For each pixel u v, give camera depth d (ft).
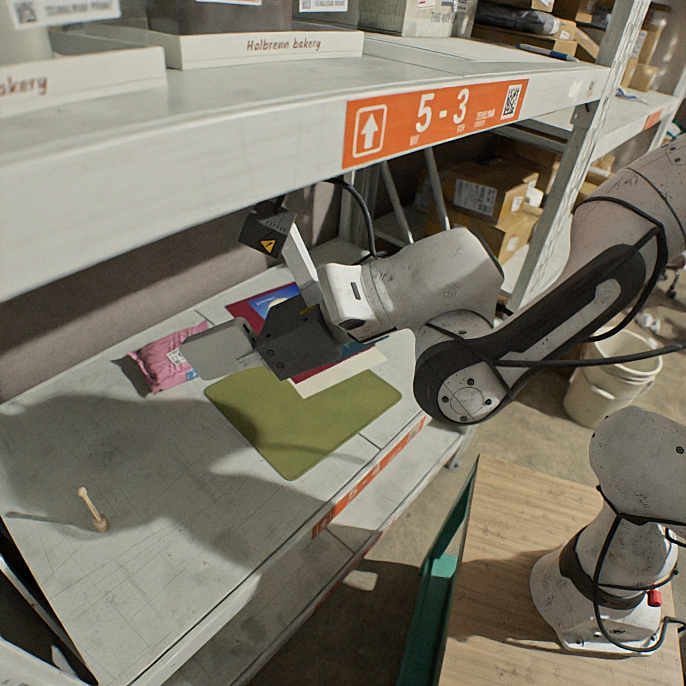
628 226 1.298
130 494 2.248
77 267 0.658
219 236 3.429
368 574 4.139
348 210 4.276
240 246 3.657
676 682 1.912
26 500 2.147
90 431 2.516
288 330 1.670
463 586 2.255
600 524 1.802
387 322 1.618
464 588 2.247
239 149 0.782
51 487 2.221
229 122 0.736
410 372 3.125
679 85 5.749
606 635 1.899
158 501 2.237
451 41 2.264
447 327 1.549
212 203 0.799
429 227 4.453
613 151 6.944
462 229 1.542
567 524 2.563
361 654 3.600
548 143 2.898
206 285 3.582
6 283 0.583
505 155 6.092
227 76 0.998
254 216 1.460
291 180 0.923
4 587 2.537
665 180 1.271
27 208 0.558
